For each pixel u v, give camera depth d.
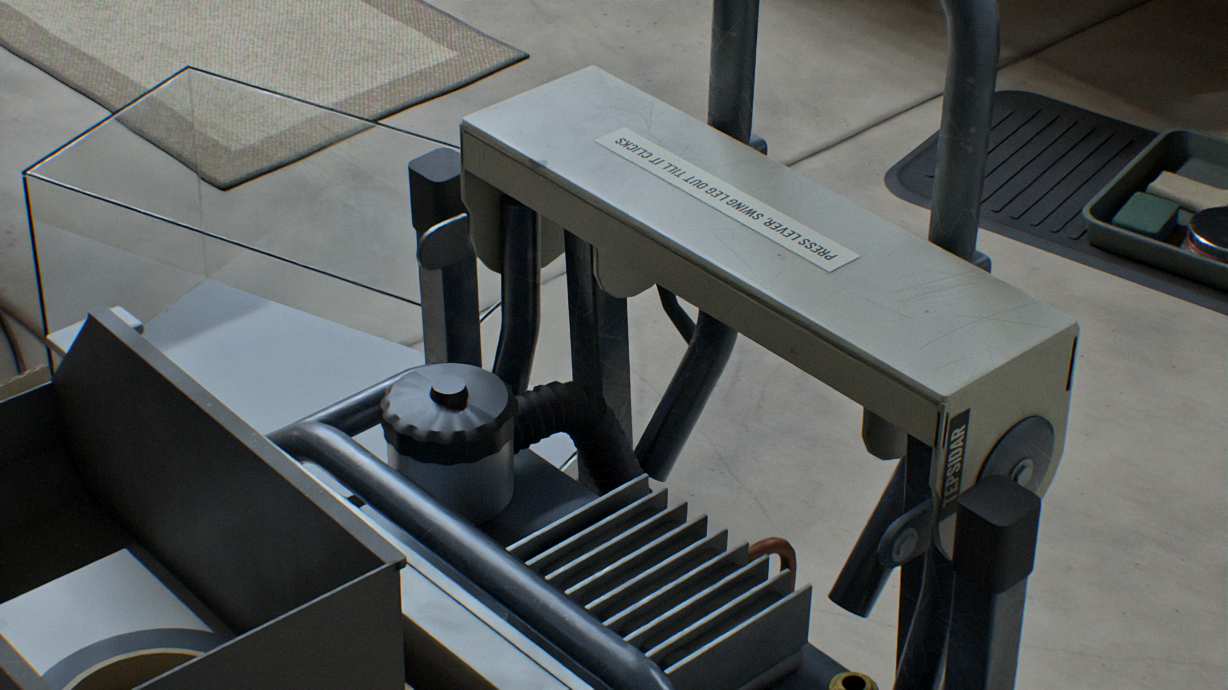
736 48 1.444
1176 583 2.619
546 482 1.486
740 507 2.719
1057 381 1.309
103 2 3.764
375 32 3.693
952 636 1.304
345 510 0.909
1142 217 3.199
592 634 1.204
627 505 1.392
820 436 2.836
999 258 3.180
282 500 0.941
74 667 0.975
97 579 1.054
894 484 1.461
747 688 1.311
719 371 1.573
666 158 1.436
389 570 0.882
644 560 1.339
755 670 1.310
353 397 1.490
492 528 1.447
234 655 0.848
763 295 1.316
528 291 1.555
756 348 2.990
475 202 1.514
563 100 1.496
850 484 2.759
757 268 1.334
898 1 3.830
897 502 1.457
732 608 1.297
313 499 0.914
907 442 1.355
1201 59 3.678
